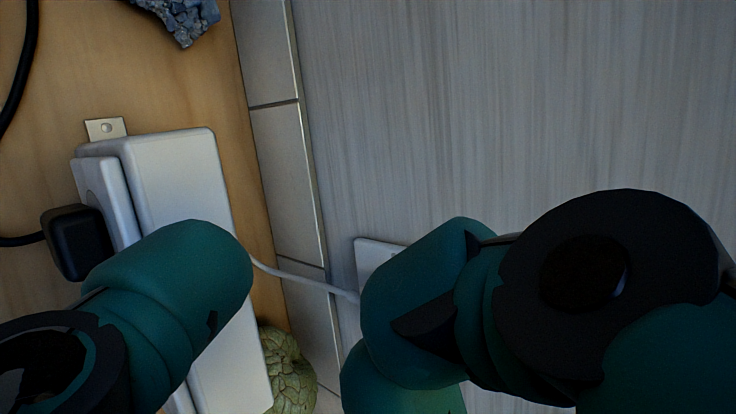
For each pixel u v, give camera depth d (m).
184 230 0.075
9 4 0.203
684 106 0.138
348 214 0.290
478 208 0.212
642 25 0.140
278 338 0.319
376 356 0.063
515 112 0.183
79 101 0.235
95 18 0.237
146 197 0.162
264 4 0.276
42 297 0.229
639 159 0.153
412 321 0.055
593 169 0.166
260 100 0.314
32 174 0.220
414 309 0.056
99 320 0.053
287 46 0.272
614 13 0.145
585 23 0.152
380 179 0.257
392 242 0.266
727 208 0.137
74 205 0.185
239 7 0.298
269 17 0.276
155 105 0.272
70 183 0.236
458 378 0.058
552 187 0.181
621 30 0.145
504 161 0.194
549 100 0.171
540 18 0.163
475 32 0.185
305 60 0.274
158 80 0.272
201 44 0.294
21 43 0.210
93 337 0.051
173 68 0.279
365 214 0.277
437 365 0.057
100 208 0.178
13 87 0.206
